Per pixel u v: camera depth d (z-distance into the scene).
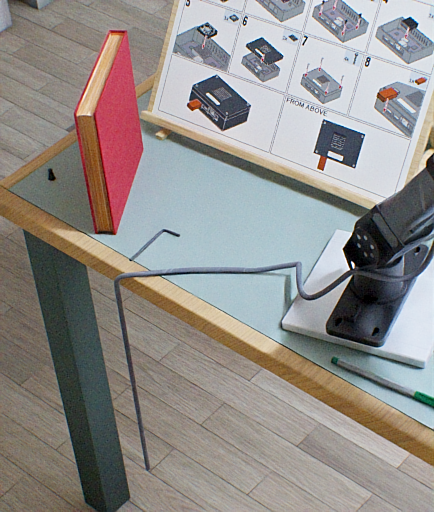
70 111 3.339
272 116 1.919
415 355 1.642
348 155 1.862
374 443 2.509
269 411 2.585
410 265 1.743
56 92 3.402
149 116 2.016
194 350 2.716
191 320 1.760
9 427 2.603
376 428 1.609
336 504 2.415
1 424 2.611
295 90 1.895
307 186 1.913
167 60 2.005
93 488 2.393
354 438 2.521
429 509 2.392
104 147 1.778
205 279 1.789
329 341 1.686
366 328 1.667
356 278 1.697
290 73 1.896
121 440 2.559
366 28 1.827
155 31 3.571
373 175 1.844
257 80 1.926
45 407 2.634
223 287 1.775
